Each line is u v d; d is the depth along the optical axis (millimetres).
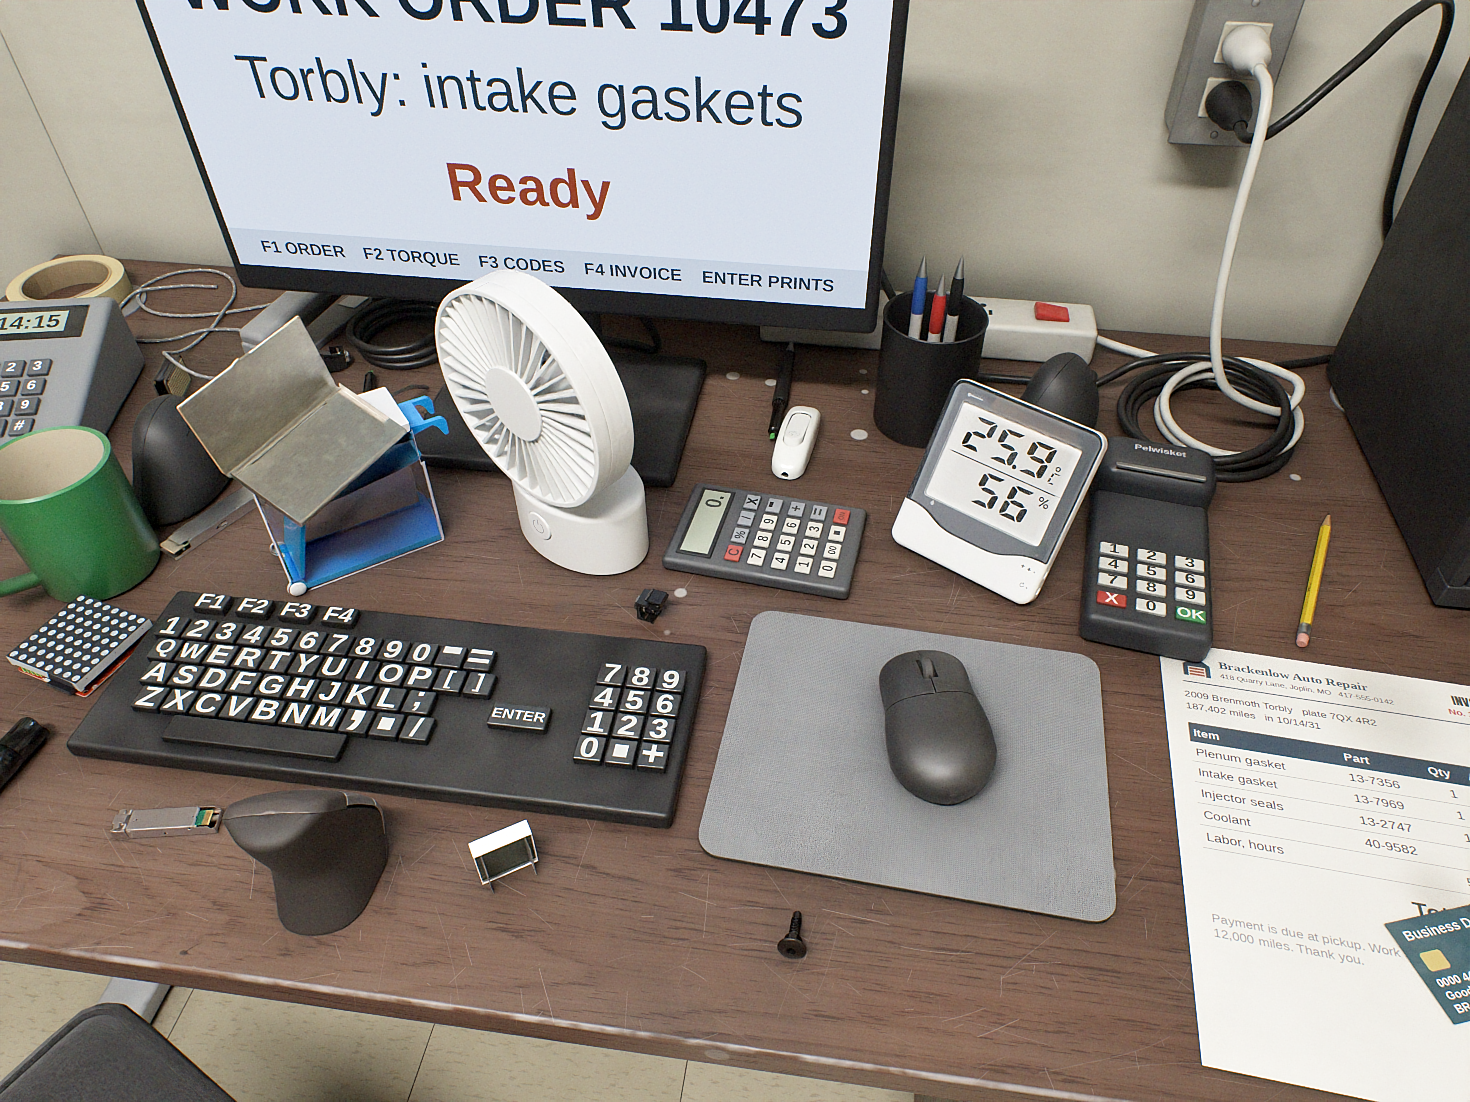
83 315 866
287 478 656
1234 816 599
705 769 624
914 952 542
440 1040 1218
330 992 528
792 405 891
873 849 581
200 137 747
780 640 693
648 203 734
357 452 674
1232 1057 503
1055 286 962
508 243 771
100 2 902
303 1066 1197
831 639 693
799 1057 505
